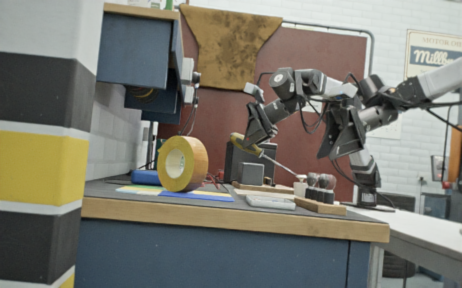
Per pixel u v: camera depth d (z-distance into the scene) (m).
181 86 1.782
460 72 1.017
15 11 0.598
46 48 0.601
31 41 0.599
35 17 0.600
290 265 0.872
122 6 1.202
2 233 0.589
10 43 0.597
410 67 5.531
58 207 0.599
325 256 0.878
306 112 2.603
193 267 0.855
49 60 0.600
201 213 0.844
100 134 1.466
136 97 1.438
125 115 1.919
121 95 1.781
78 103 0.631
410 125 5.519
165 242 0.852
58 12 0.603
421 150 5.522
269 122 1.237
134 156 2.339
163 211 0.838
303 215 0.863
